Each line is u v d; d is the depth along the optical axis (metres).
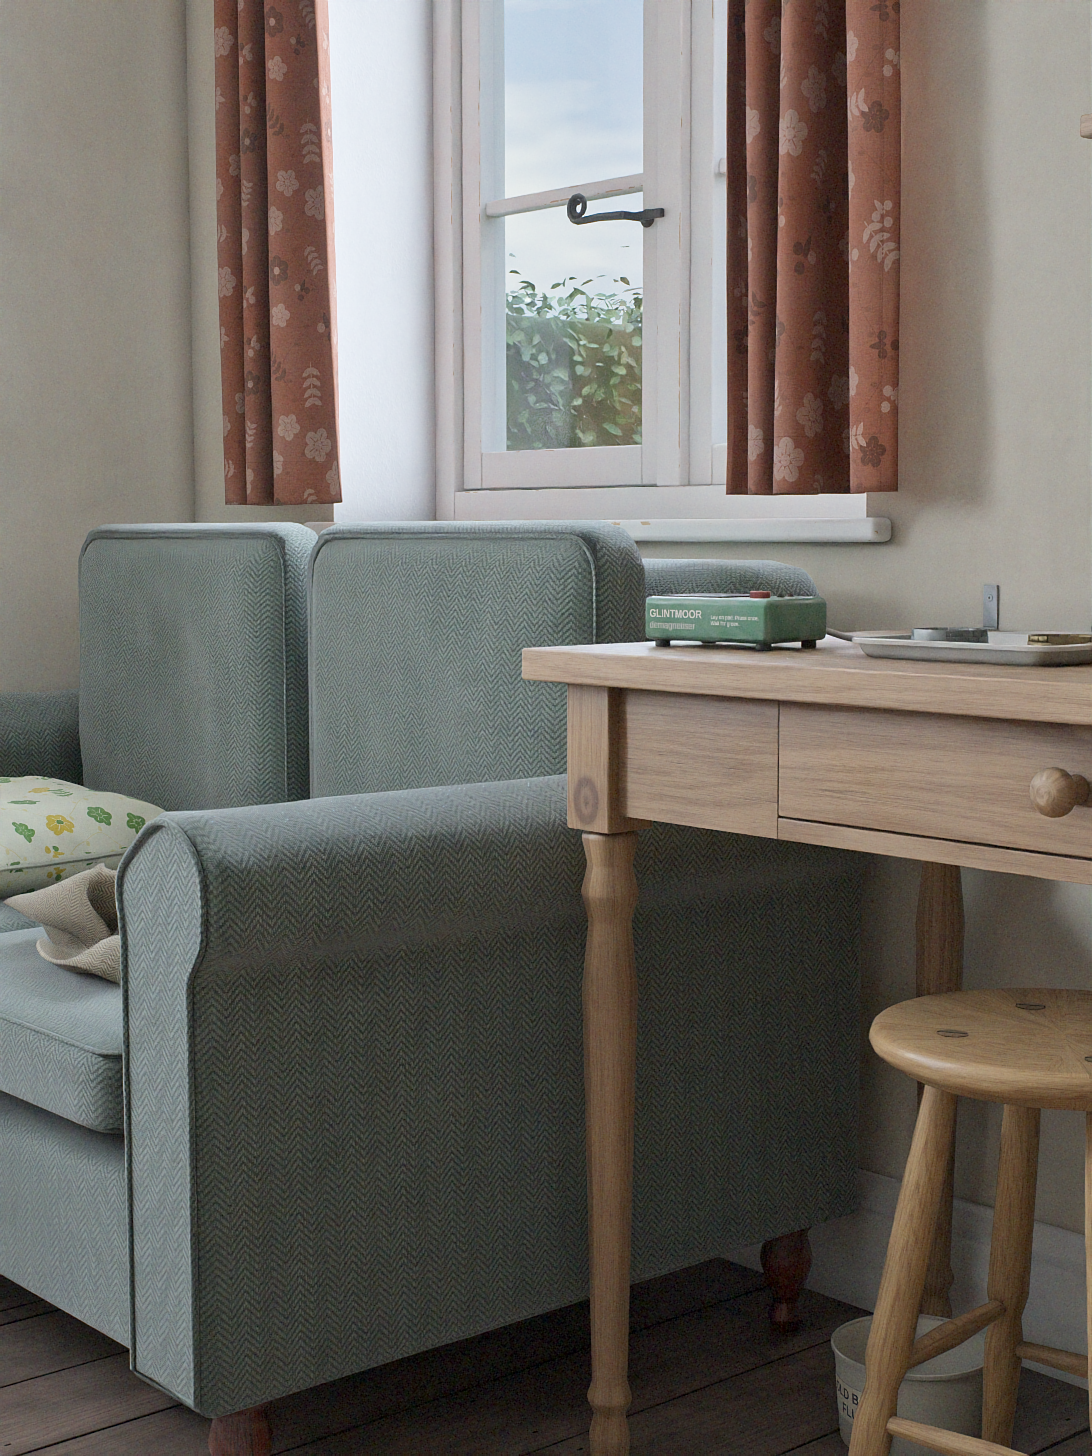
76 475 3.187
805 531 2.313
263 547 2.607
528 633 2.197
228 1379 1.749
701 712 1.730
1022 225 2.109
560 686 2.179
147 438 3.262
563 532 2.191
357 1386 2.132
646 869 1.985
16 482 3.124
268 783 2.617
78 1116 1.843
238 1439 1.804
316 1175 1.794
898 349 2.142
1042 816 1.477
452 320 3.101
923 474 2.224
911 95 2.204
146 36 3.211
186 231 3.280
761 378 2.251
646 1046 2.040
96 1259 1.895
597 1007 1.840
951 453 2.195
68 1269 1.938
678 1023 2.066
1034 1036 1.661
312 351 2.943
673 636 1.836
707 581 2.204
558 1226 1.981
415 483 3.133
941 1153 1.661
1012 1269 1.809
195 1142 1.721
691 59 2.719
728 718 1.707
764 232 2.239
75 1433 2.021
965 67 2.149
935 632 1.679
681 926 2.059
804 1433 2.017
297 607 2.586
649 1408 2.080
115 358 3.216
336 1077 1.800
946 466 2.201
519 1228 1.950
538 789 1.944
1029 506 2.125
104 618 2.869
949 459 2.197
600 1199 1.860
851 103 2.140
